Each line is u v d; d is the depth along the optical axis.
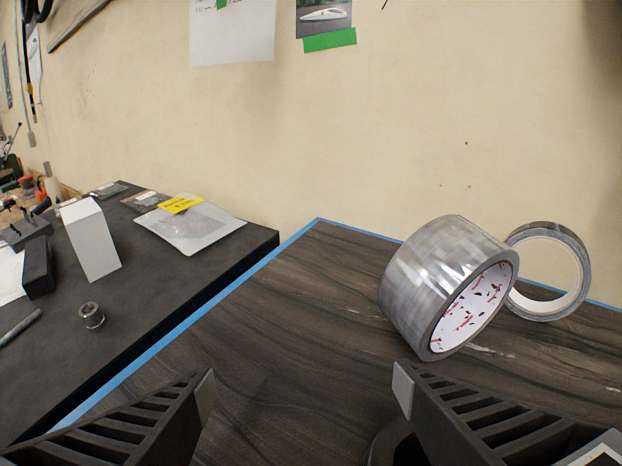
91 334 0.251
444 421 0.058
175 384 0.077
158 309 0.300
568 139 0.239
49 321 0.253
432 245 0.189
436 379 0.078
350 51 0.318
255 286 0.303
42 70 0.795
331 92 0.357
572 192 0.261
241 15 0.351
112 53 0.522
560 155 0.253
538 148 0.264
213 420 0.168
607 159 0.220
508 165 0.292
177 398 0.068
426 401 0.070
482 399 0.062
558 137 0.245
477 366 0.209
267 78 0.388
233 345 0.231
